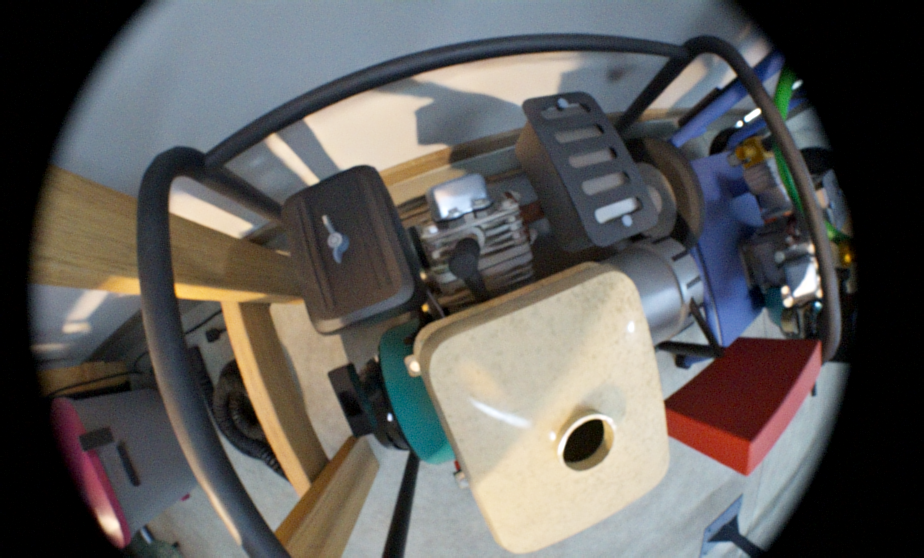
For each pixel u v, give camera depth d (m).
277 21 0.125
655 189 0.424
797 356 0.138
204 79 0.136
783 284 0.246
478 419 0.164
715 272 0.408
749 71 0.114
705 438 0.177
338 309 0.186
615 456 0.159
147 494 0.268
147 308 0.099
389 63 0.167
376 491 0.537
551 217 0.251
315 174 0.365
